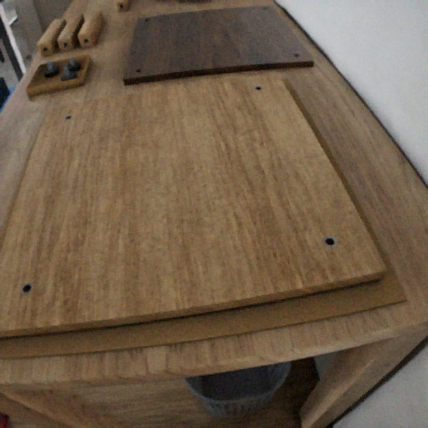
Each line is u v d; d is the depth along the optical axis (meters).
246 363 0.276
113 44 0.718
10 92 1.768
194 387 0.825
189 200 0.360
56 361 0.276
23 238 0.340
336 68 0.586
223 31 0.688
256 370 0.982
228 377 0.974
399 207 0.365
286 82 0.545
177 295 0.290
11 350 0.279
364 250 0.306
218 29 0.698
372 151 0.429
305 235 0.322
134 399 0.946
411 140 0.406
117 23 0.815
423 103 0.368
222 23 0.722
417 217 0.354
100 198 0.371
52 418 0.442
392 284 0.301
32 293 0.297
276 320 0.288
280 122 0.441
